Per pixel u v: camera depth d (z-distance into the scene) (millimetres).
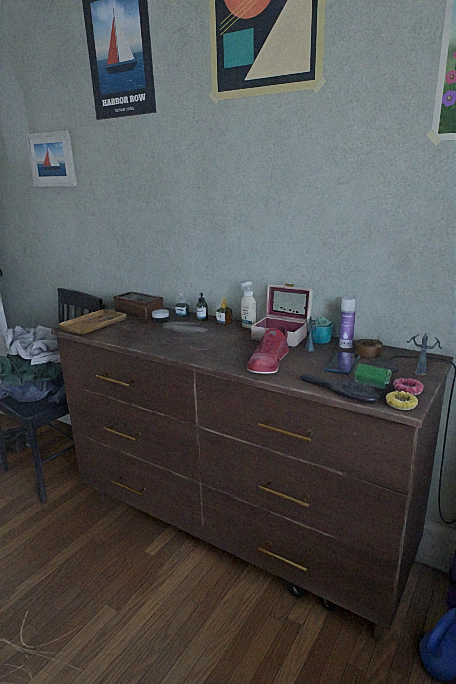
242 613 1615
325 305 1696
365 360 1480
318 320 1620
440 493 1680
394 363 1428
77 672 1442
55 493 2243
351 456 1285
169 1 1660
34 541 1956
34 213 2434
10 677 1433
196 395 1540
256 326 1692
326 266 1648
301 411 1330
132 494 1921
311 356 1523
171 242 1996
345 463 1303
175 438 1664
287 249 1710
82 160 2130
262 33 1517
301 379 1353
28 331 2239
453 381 1449
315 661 1452
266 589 1703
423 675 1404
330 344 1618
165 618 1605
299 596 1657
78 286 2423
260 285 1820
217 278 1923
